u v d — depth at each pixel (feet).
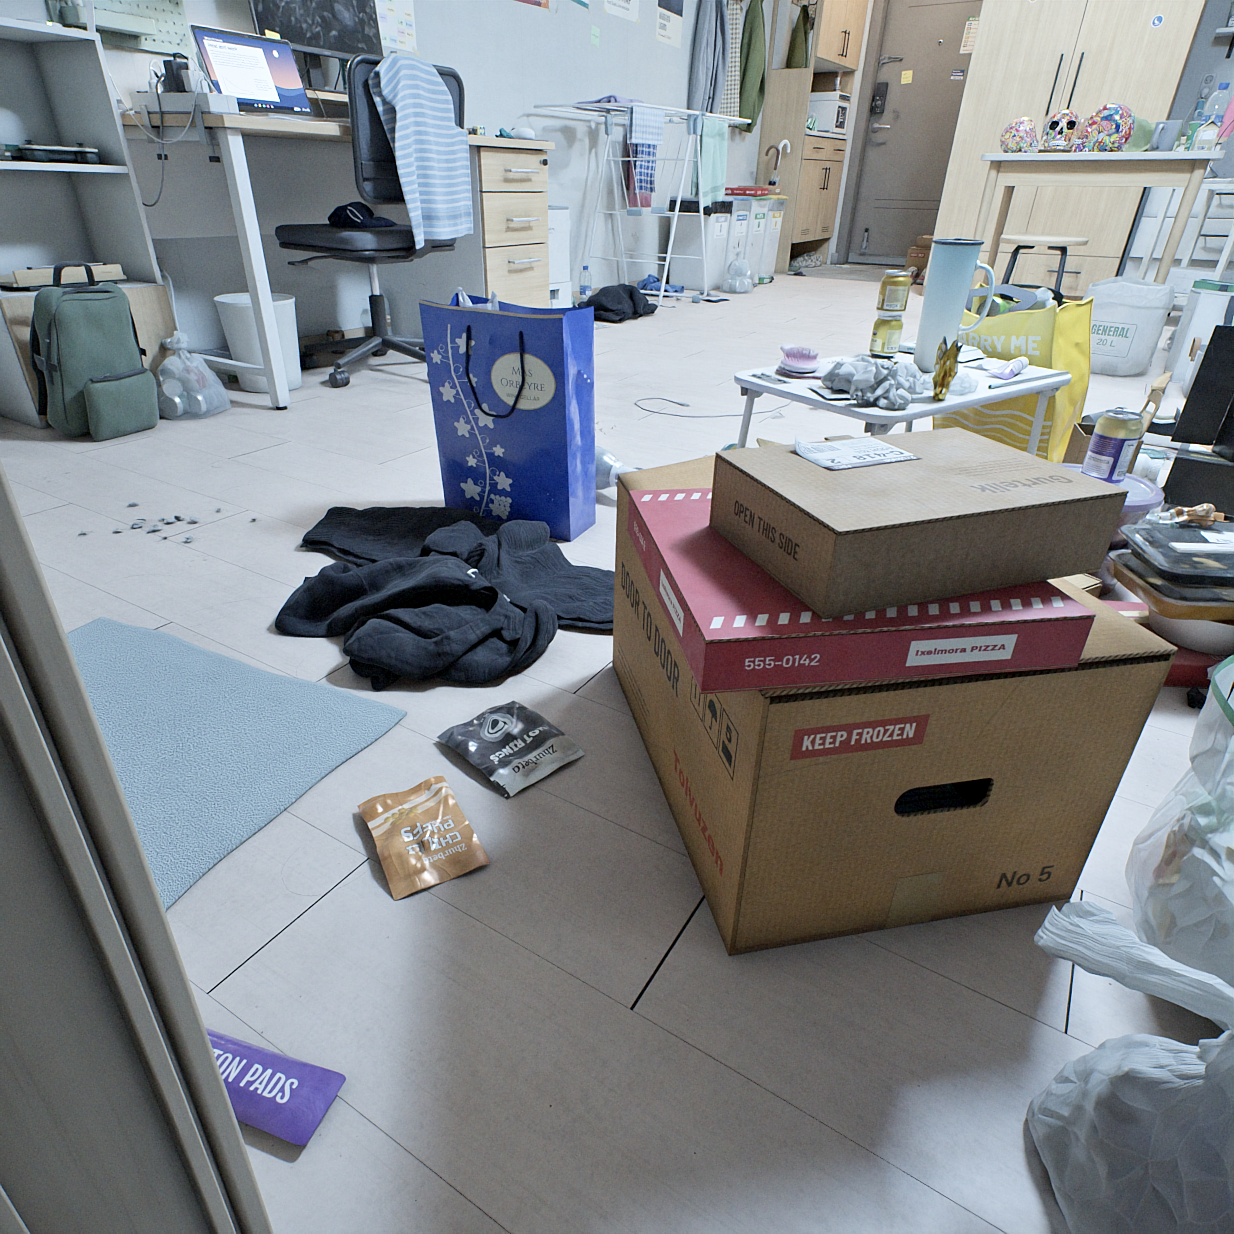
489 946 2.440
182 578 4.561
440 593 3.966
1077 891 2.690
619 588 3.535
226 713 3.429
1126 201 14.162
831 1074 2.122
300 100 8.039
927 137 20.520
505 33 11.568
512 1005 2.271
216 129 6.677
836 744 2.092
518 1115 2.012
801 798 2.162
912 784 2.229
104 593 4.383
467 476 5.224
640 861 2.753
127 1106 0.859
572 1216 1.826
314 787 3.048
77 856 0.706
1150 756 3.333
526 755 3.167
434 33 10.532
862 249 22.308
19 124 7.075
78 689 0.676
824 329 12.636
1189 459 5.176
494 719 3.298
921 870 2.423
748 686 1.951
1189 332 9.323
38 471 6.050
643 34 14.327
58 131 7.306
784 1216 1.837
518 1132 1.978
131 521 5.264
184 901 2.572
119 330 6.639
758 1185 1.890
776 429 7.559
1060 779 2.353
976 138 14.909
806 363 5.436
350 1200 1.847
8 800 0.666
